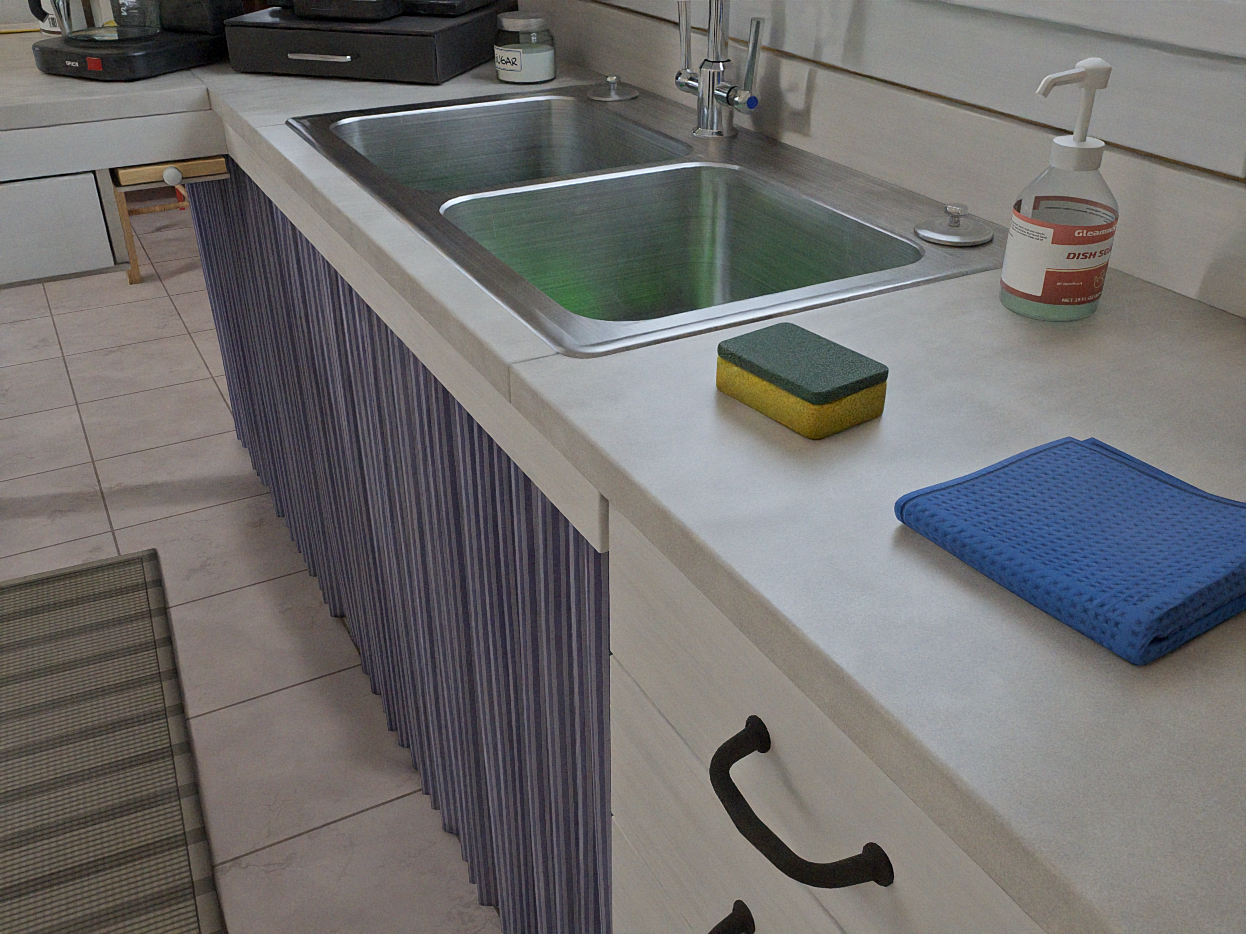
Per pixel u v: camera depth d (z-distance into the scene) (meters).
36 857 1.490
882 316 0.850
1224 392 0.739
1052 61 0.943
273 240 1.597
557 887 1.105
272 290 1.672
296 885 1.460
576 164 1.518
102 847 1.505
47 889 1.446
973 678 0.495
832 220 1.082
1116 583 0.522
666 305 1.265
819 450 0.672
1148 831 0.421
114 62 1.554
